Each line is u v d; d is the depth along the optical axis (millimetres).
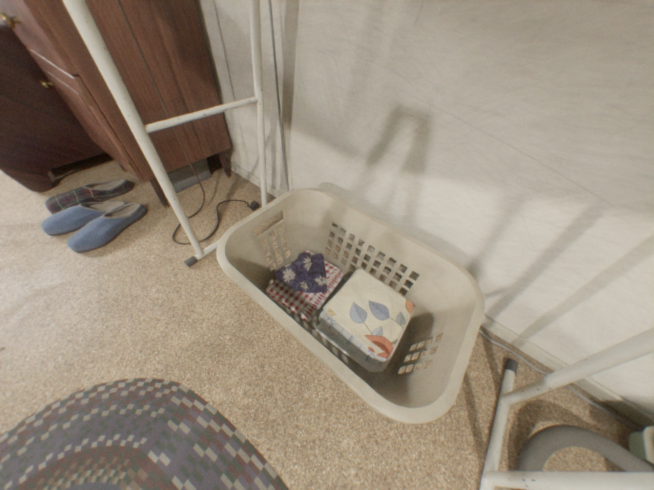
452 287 529
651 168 329
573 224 421
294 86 636
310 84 600
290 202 658
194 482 435
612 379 541
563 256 461
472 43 371
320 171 763
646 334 293
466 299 488
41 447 452
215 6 650
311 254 716
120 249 780
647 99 299
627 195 359
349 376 356
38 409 492
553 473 319
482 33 358
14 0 498
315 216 714
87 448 456
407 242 565
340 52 508
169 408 505
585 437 451
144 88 673
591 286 460
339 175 719
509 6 327
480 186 483
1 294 650
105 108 631
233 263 524
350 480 455
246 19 611
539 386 447
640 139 321
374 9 426
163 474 440
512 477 388
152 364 563
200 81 776
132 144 719
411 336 633
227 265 475
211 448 468
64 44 525
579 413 558
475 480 467
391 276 648
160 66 676
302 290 626
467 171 483
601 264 429
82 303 650
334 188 767
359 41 472
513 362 603
